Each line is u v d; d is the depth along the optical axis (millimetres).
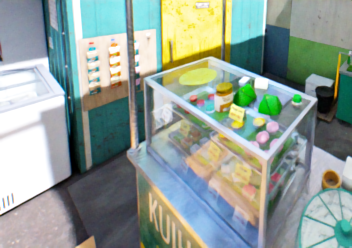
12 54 1860
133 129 1071
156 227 1035
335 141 2315
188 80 1061
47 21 1954
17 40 1874
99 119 1778
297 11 3488
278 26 3732
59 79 1854
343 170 1079
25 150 1431
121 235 1341
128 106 1964
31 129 1443
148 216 1080
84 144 1711
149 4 2005
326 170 1023
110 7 1744
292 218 839
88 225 1380
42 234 1315
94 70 1664
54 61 1932
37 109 1455
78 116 1654
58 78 1899
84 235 1326
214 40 2727
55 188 1592
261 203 655
